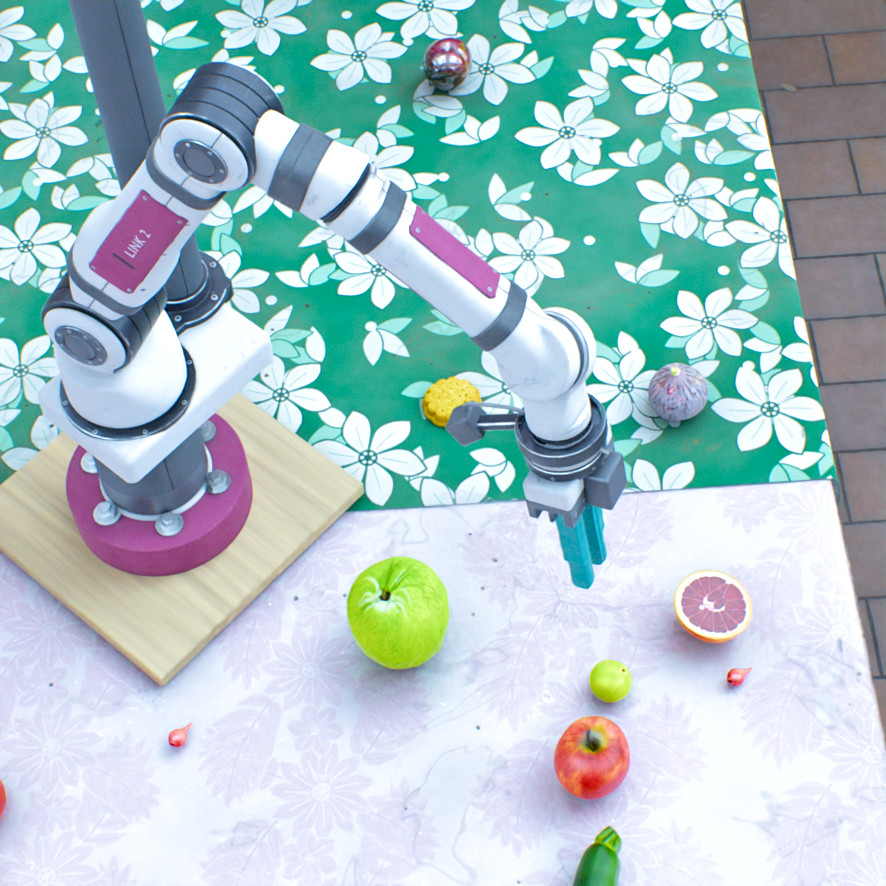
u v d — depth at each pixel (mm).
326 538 1770
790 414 1823
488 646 1697
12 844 1610
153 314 1533
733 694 1659
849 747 1625
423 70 2110
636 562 1739
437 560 1750
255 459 1800
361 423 1840
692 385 1795
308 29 2156
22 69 2141
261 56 2135
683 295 1911
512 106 2072
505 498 1784
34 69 2140
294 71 2119
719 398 1838
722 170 2005
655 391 1801
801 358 1860
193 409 1616
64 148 2068
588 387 1852
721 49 2107
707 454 1801
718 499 1774
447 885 1572
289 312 1922
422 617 1613
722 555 1739
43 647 1718
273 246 1973
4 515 1777
